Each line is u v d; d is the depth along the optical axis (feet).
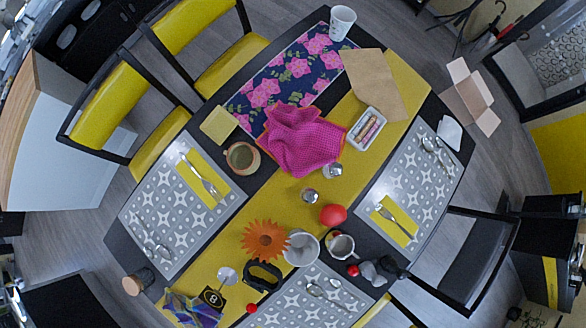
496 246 1.564
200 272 1.631
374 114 1.809
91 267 3.646
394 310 3.853
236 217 1.720
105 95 1.726
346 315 1.600
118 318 3.080
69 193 2.766
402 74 1.977
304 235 1.699
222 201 1.723
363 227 1.746
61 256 3.554
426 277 3.988
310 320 1.586
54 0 1.688
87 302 2.602
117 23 3.520
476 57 4.510
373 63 1.971
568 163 2.909
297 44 1.974
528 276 2.947
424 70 4.768
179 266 1.617
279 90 1.892
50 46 2.287
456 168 1.840
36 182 1.773
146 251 1.603
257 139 1.813
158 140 2.737
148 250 1.611
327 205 1.656
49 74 1.785
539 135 4.117
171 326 3.591
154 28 1.789
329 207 1.621
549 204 2.695
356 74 1.922
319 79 1.922
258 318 1.574
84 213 3.875
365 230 1.742
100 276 3.635
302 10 4.879
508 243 1.427
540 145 4.250
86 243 3.748
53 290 1.856
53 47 2.439
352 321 1.589
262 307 1.594
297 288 1.634
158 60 4.546
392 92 1.917
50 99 1.596
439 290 1.920
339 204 1.672
